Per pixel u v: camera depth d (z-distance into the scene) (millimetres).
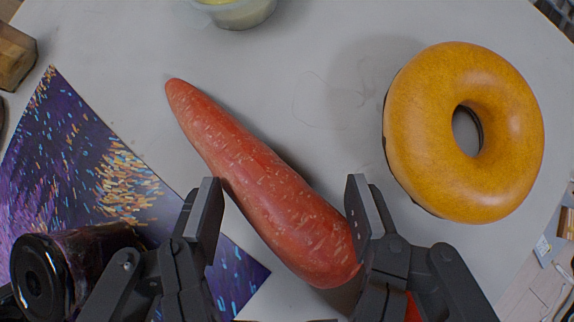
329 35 158
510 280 124
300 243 105
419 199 112
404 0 154
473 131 139
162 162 162
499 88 101
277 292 143
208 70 165
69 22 195
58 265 90
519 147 98
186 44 170
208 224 98
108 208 162
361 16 157
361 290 85
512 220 129
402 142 110
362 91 151
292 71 158
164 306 58
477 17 146
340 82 153
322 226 106
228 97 161
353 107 150
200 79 165
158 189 159
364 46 154
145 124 167
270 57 161
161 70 170
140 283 75
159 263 75
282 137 154
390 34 153
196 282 70
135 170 162
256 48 163
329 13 160
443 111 103
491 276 127
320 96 154
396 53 151
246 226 150
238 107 159
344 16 158
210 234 99
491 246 129
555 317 652
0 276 174
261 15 154
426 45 149
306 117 153
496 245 129
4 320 151
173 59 170
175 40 172
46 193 173
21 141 185
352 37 156
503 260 127
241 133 127
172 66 169
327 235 105
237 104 159
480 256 129
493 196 95
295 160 151
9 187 182
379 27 154
